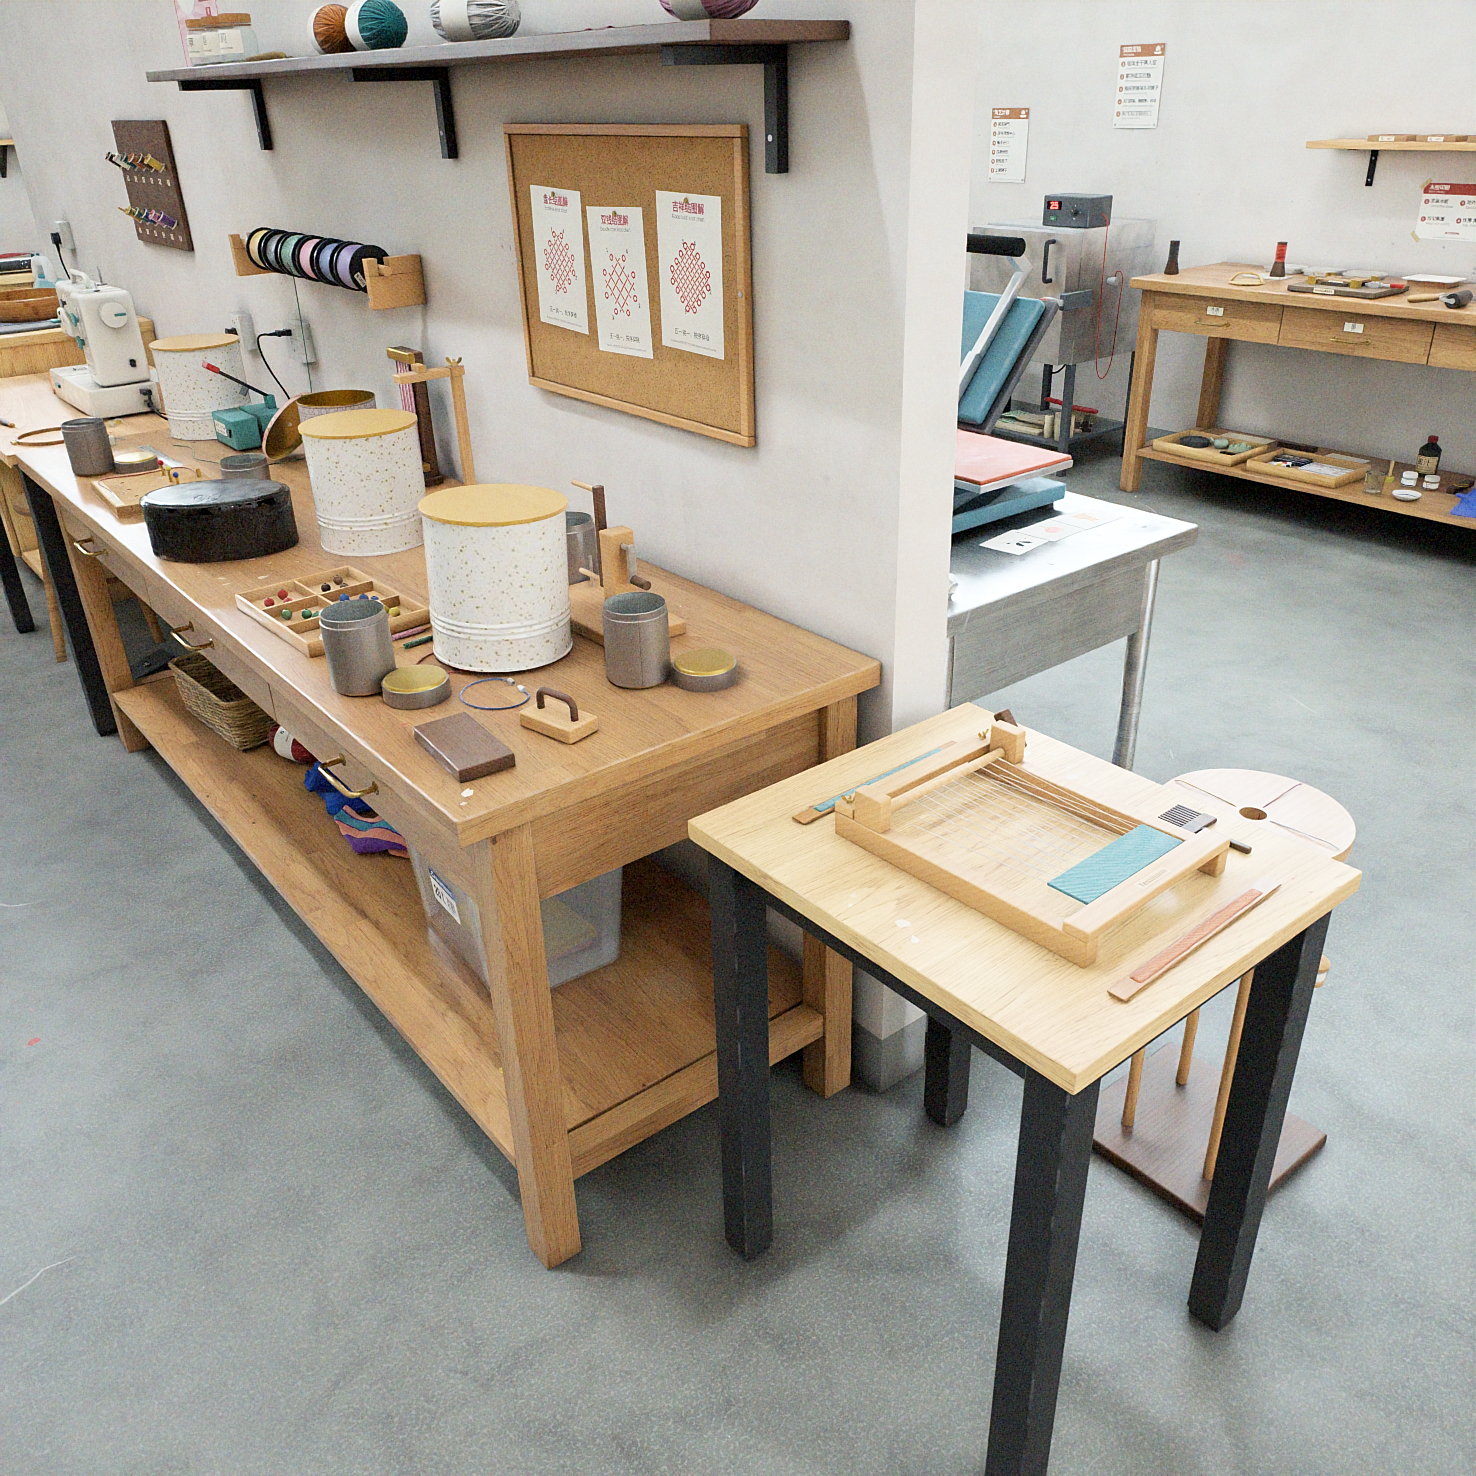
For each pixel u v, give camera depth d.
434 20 1.832
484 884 1.480
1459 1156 1.898
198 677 3.016
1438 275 4.374
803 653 1.741
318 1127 2.013
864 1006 2.008
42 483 2.708
